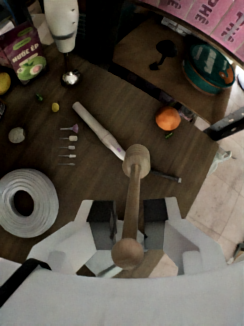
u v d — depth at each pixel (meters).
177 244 0.063
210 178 1.578
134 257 0.061
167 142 0.518
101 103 0.510
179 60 0.577
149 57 0.562
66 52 0.371
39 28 1.037
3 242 0.422
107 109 0.510
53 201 0.410
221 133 0.536
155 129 0.519
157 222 0.069
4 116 0.471
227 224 1.542
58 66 0.512
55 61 0.514
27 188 0.402
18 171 0.407
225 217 1.549
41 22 1.048
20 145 0.467
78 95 0.506
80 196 0.469
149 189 0.493
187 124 0.534
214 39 0.286
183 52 0.587
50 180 0.456
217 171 1.597
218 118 0.561
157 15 0.612
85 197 0.471
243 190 1.614
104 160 0.489
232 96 1.761
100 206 0.080
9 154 0.460
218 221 1.534
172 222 0.066
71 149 0.483
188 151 0.522
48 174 0.467
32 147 0.471
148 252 0.469
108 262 0.430
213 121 0.556
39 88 0.495
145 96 0.530
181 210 0.496
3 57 0.423
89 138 0.493
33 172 0.412
